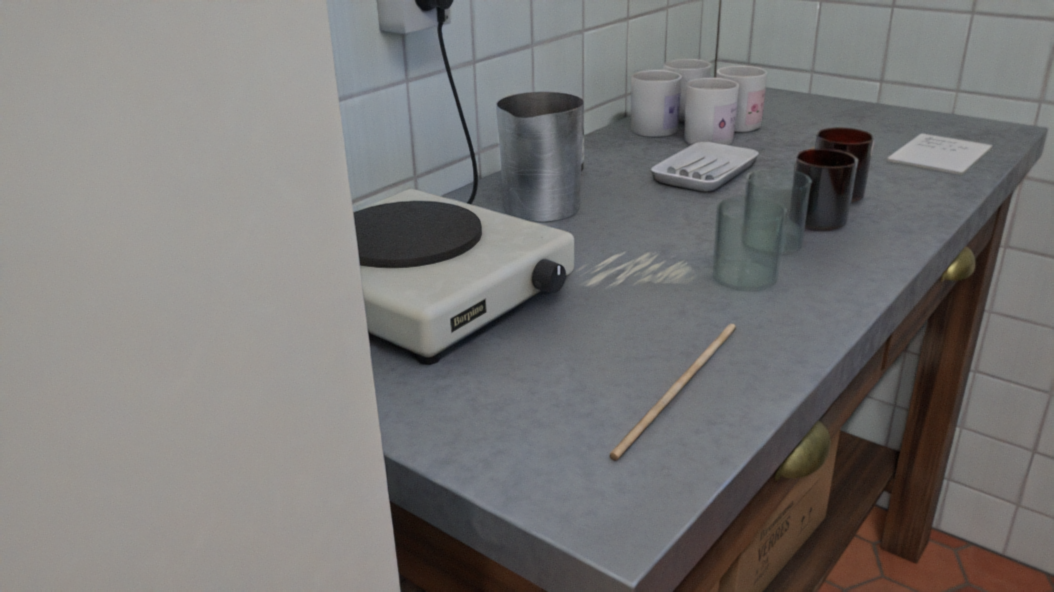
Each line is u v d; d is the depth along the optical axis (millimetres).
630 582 569
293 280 423
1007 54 1443
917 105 1561
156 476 391
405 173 1169
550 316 892
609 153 1354
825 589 1715
